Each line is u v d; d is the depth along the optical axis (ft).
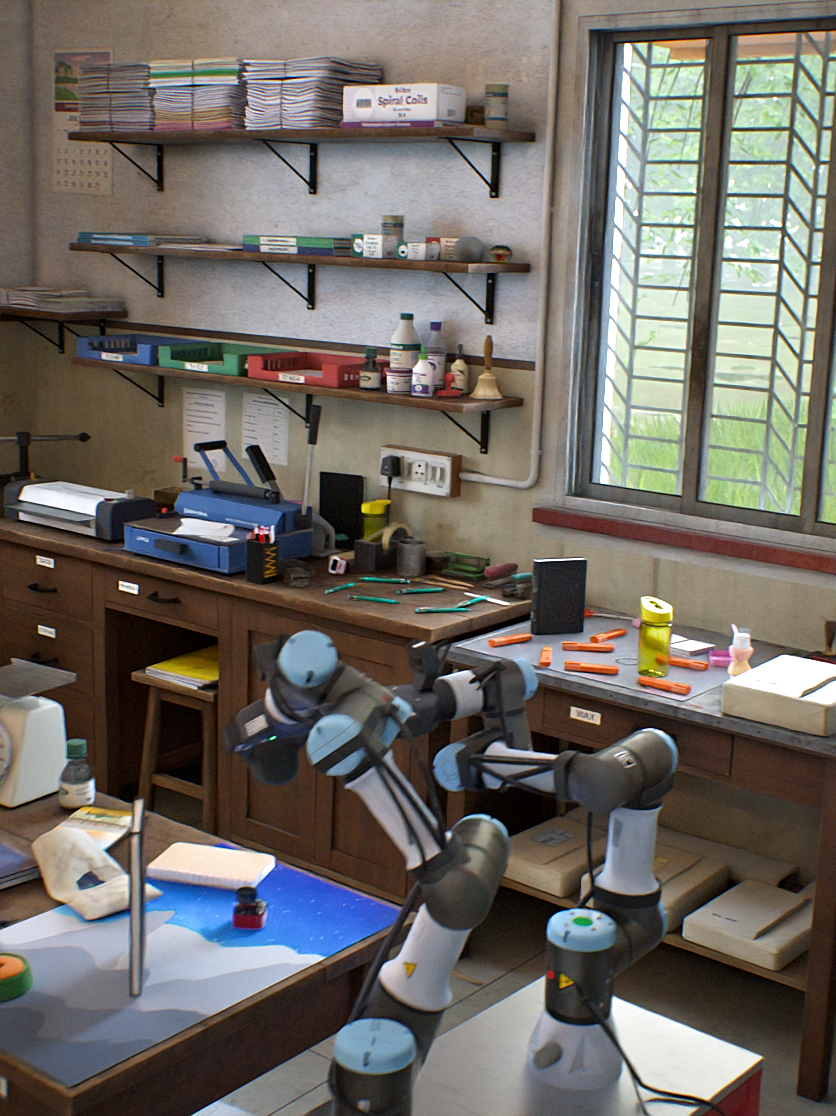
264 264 14.012
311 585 12.932
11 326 16.924
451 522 13.917
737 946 10.713
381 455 14.122
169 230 15.644
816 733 9.883
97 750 14.547
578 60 12.410
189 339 15.629
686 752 10.563
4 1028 6.059
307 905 7.224
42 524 14.899
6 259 16.741
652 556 12.650
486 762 6.812
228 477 15.626
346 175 14.098
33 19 16.474
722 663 11.352
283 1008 6.752
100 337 15.734
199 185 15.287
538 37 12.626
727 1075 6.832
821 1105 10.276
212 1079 6.462
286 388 13.776
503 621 12.397
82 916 7.039
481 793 12.733
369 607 12.263
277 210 14.688
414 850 5.580
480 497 13.673
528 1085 6.703
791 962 10.708
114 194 16.078
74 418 17.003
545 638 11.982
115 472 16.704
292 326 14.783
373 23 13.656
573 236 12.676
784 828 12.264
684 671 11.210
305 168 14.393
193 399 15.777
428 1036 6.049
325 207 14.310
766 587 12.058
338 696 5.859
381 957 5.853
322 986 6.941
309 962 6.673
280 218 14.679
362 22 13.731
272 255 13.650
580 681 10.915
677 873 11.531
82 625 14.427
